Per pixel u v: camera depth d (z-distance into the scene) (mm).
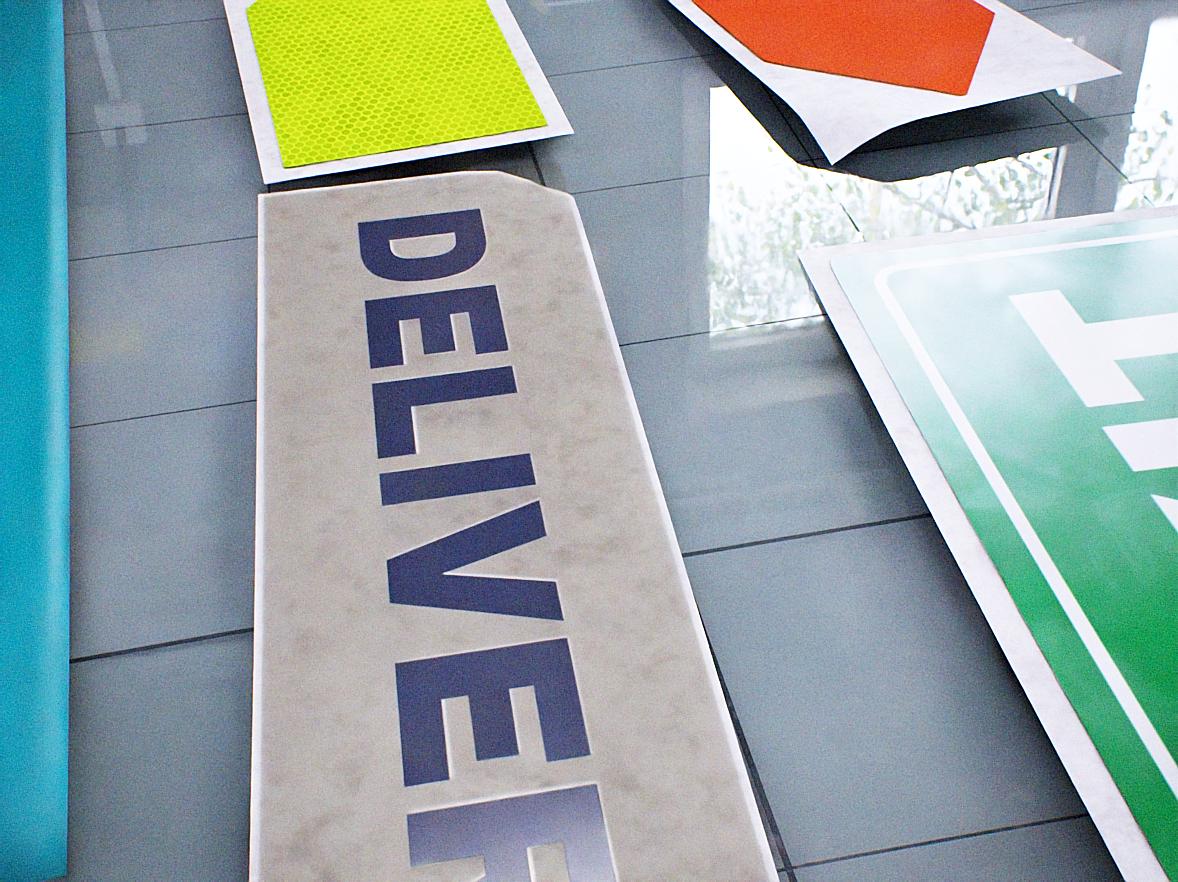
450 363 456
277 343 467
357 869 323
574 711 351
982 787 350
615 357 454
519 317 472
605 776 338
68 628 388
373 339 466
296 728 352
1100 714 340
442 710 354
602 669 361
